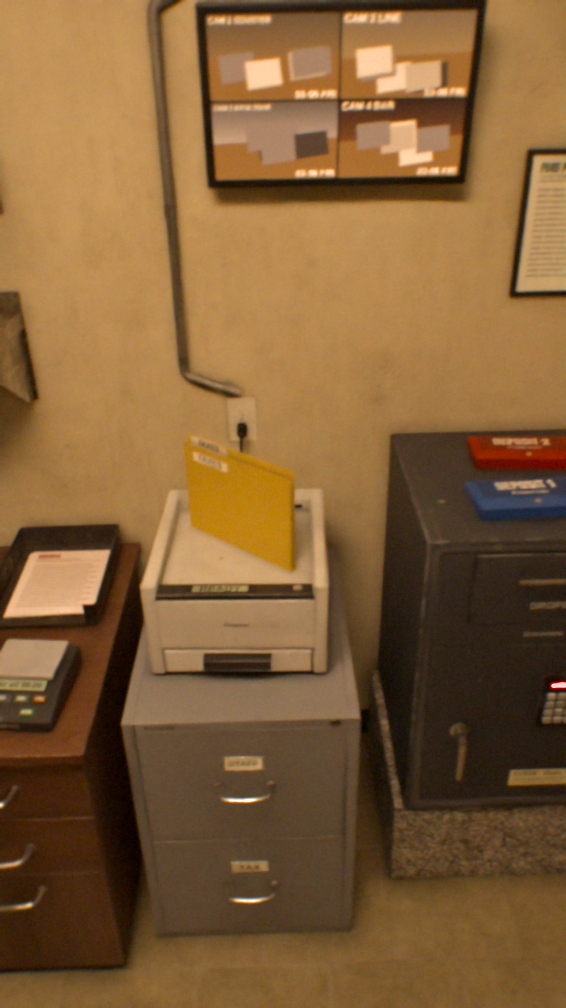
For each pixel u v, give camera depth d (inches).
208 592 59.20
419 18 54.38
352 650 87.85
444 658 62.28
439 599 59.20
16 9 56.59
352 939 71.82
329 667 63.76
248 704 60.17
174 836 65.09
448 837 73.94
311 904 70.28
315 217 64.34
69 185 62.64
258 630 60.51
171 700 60.68
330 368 70.97
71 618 67.89
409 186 63.32
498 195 63.83
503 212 64.51
